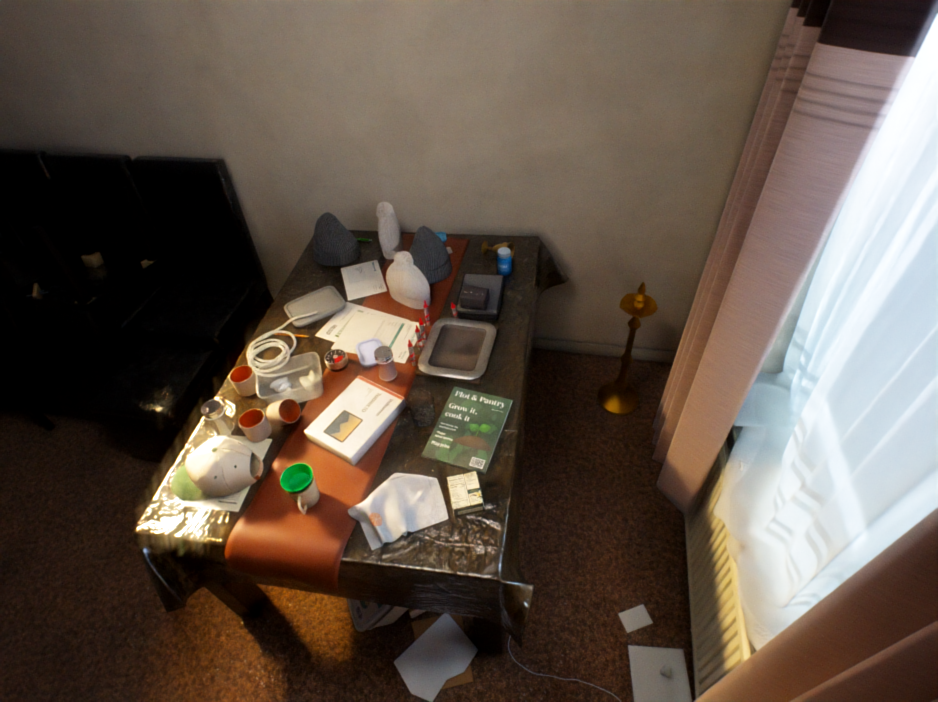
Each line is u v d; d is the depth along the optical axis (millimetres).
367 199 2464
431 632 1961
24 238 2902
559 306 2692
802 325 1502
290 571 1440
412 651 1922
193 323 2513
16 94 2448
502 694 1821
